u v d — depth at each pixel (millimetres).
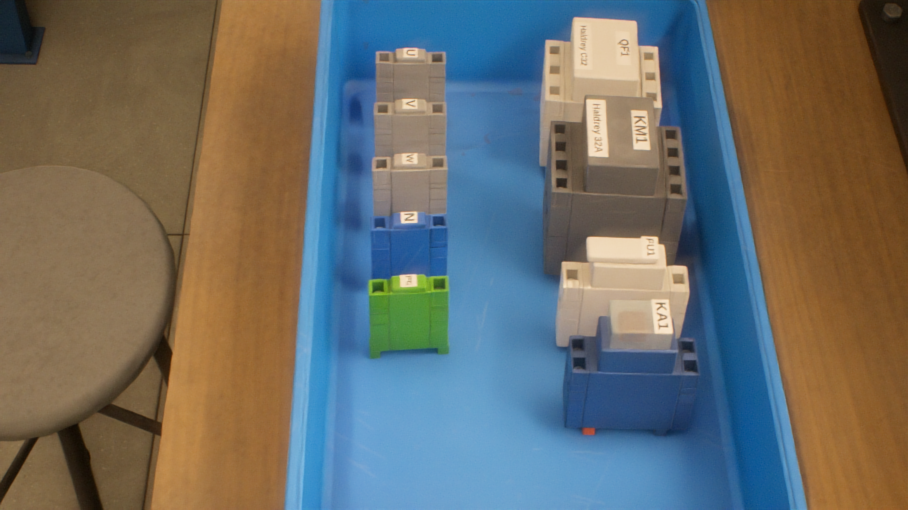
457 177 855
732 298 746
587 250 719
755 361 698
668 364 693
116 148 2055
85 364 1182
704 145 820
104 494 1683
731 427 737
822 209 850
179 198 1994
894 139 889
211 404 751
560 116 822
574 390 708
